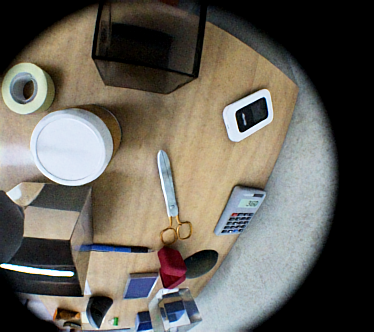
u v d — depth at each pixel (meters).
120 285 0.291
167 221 0.243
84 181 0.077
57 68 0.126
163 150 0.192
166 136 0.185
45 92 0.118
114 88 0.149
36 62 0.117
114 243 0.236
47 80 0.117
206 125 0.192
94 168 0.076
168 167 0.194
